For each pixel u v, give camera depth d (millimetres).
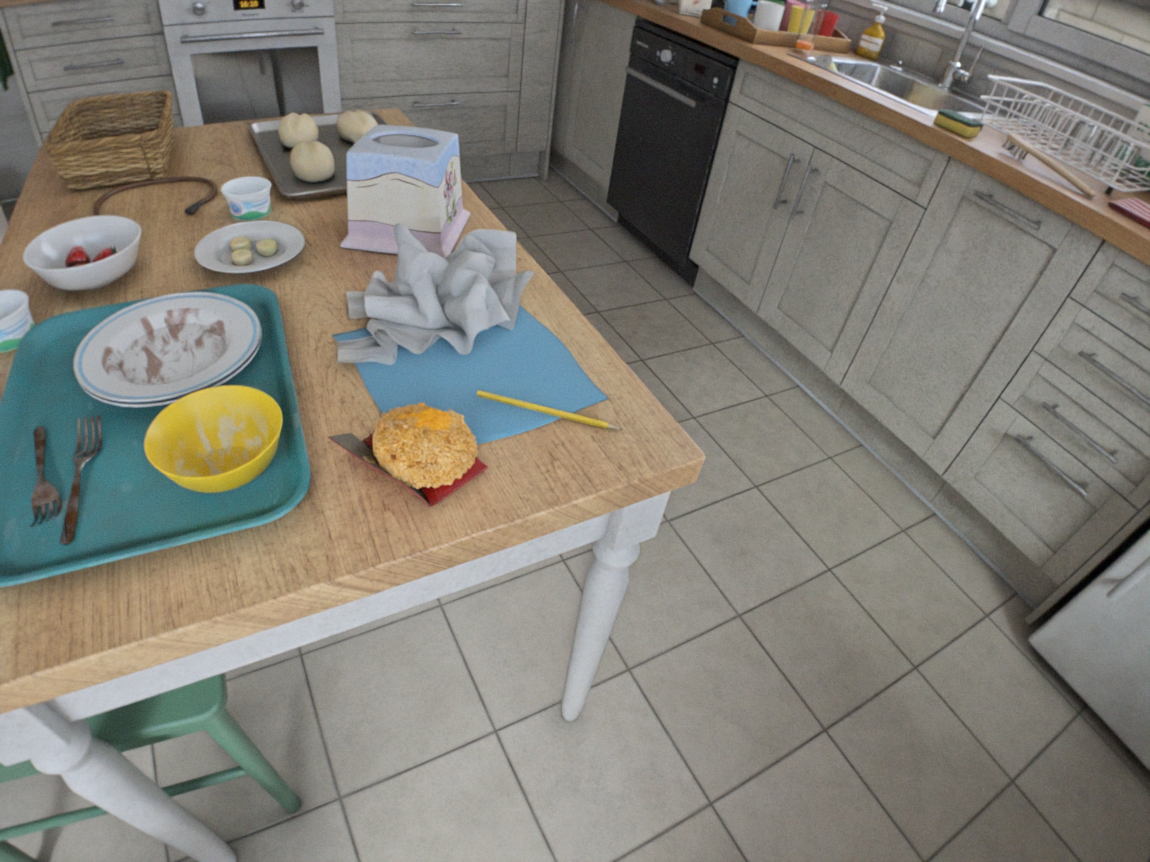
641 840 1041
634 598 1406
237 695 1121
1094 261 1158
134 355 643
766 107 1810
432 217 861
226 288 745
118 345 642
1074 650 1284
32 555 466
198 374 617
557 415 678
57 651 418
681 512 1610
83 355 612
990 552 1598
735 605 1425
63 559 470
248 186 939
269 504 543
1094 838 1095
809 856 1046
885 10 1871
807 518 1650
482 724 1156
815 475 1776
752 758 1170
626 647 1314
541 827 1037
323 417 636
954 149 1319
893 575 1544
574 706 1118
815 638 1385
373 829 995
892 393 1700
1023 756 1219
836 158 1655
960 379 1507
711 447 1804
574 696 1087
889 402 1707
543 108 2811
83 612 444
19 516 490
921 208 1471
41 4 1662
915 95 1829
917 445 1659
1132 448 1183
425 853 981
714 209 2135
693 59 1998
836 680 1313
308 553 517
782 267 1932
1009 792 1159
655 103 2238
